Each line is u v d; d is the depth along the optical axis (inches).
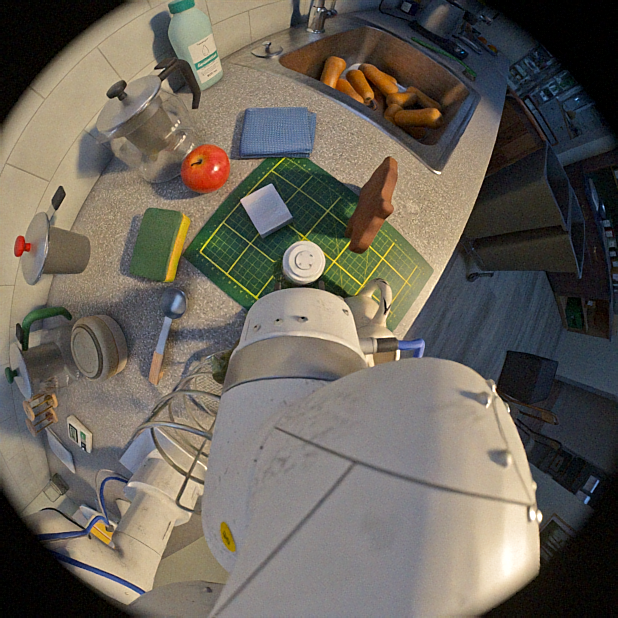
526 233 26.75
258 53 8.66
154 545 4.53
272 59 9.10
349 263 11.04
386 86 14.67
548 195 14.91
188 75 5.76
